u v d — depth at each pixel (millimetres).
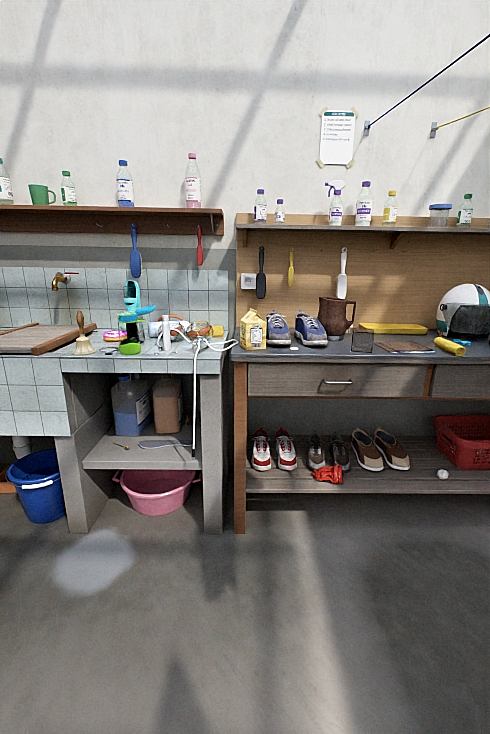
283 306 1730
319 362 1275
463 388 1309
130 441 1578
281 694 944
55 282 1587
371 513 1636
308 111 1511
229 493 1760
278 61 1459
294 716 899
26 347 1282
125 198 1499
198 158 1557
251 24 1422
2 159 1548
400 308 1741
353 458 1698
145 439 1598
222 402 1400
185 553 1394
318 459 1592
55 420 1311
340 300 1428
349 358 1256
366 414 1926
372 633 1104
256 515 1610
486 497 1763
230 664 1012
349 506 1680
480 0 1409
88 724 876
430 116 1523
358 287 1709
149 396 1730
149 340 1518
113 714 897
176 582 1268
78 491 1424
